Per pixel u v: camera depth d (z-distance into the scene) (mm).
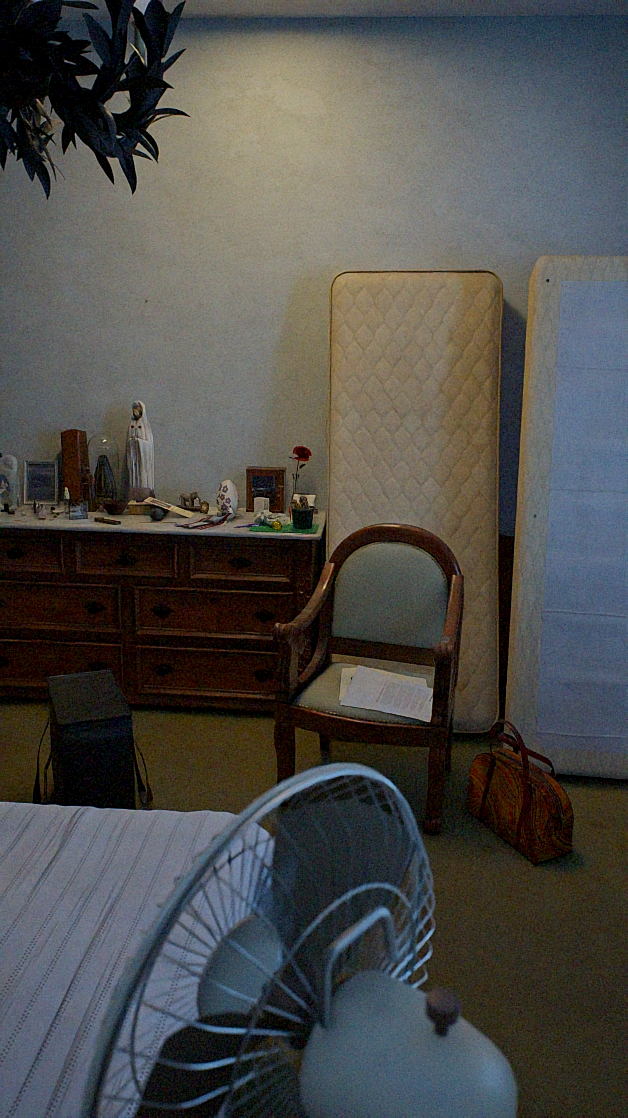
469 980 2040
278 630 2655
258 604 3366
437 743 2594
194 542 3327
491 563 3332
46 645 3482
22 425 3782
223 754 3160
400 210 3426
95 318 3637
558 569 2975
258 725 3413
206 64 3353
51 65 1606
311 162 3410
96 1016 1198
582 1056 1824
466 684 3277
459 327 3318
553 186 3356
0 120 1704
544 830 2483
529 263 3435
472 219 3412
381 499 3351
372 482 3355
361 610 2977
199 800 2832
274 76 3343
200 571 3351
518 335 3507
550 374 2972
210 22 3314
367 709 2644
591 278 2952
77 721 2465
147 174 3474
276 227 3483
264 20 3297
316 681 2844
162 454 3761
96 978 1273
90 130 1572
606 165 3321
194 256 3539
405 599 2925
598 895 2375
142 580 3384
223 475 3761
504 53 3255
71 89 1607
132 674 3491
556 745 2980
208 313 3592
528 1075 1773
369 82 3320
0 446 3815
